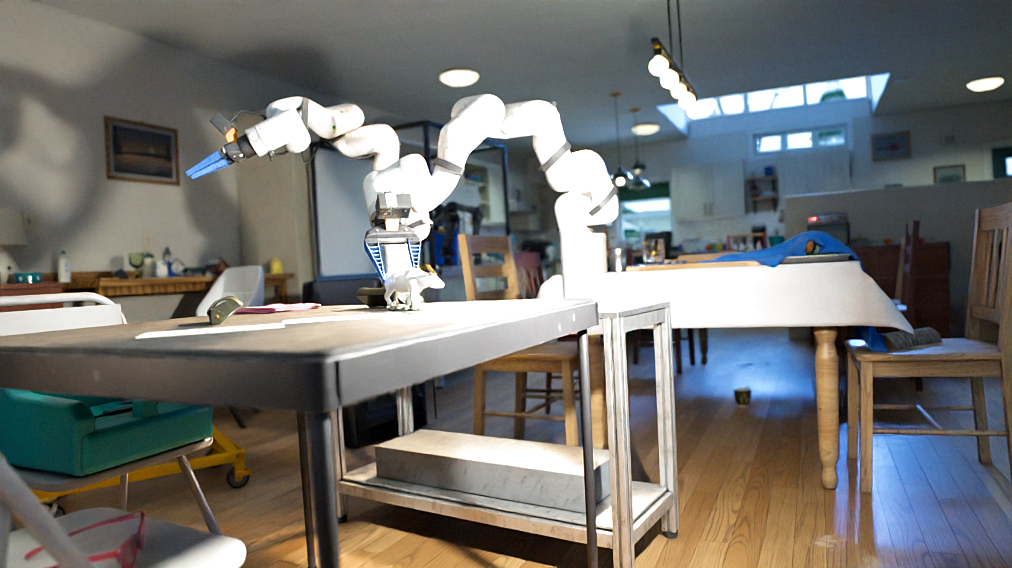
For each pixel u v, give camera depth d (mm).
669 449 1797
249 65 5219
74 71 3967
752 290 2105
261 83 5414
